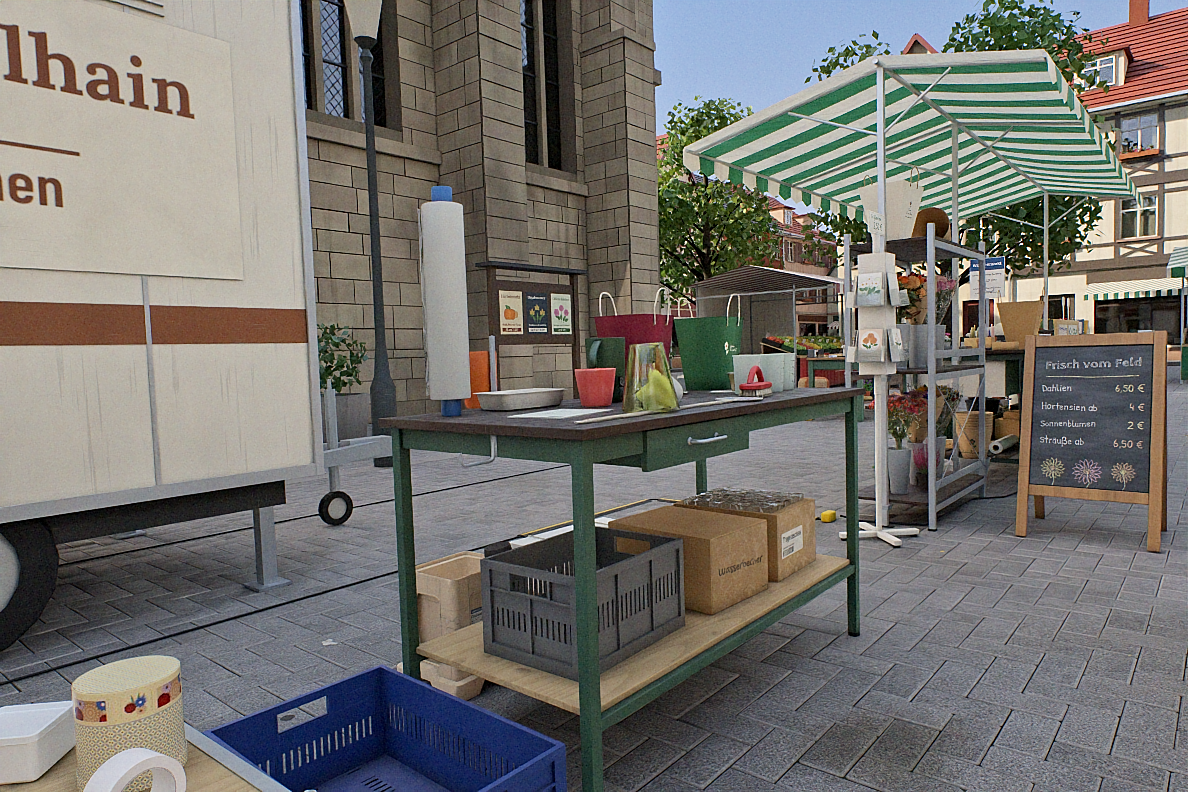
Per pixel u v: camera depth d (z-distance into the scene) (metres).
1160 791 1.551
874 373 3.543
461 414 1.778
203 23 2.825
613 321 2.201
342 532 4.137
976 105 4.295
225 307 2.898
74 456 2.530
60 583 3.315
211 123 2.842
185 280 2.790
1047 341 3.643
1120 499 3.358
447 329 1.715
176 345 2.770
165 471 2.747
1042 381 3.635
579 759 1.739
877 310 3.514
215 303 2.874
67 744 1.175
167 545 3.959
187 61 2.774
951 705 1.943
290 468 3.100
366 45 6.453
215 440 2.881
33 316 2.435
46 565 2.508
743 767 1.684
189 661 2.390
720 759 1.721
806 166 5.117
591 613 1.408
